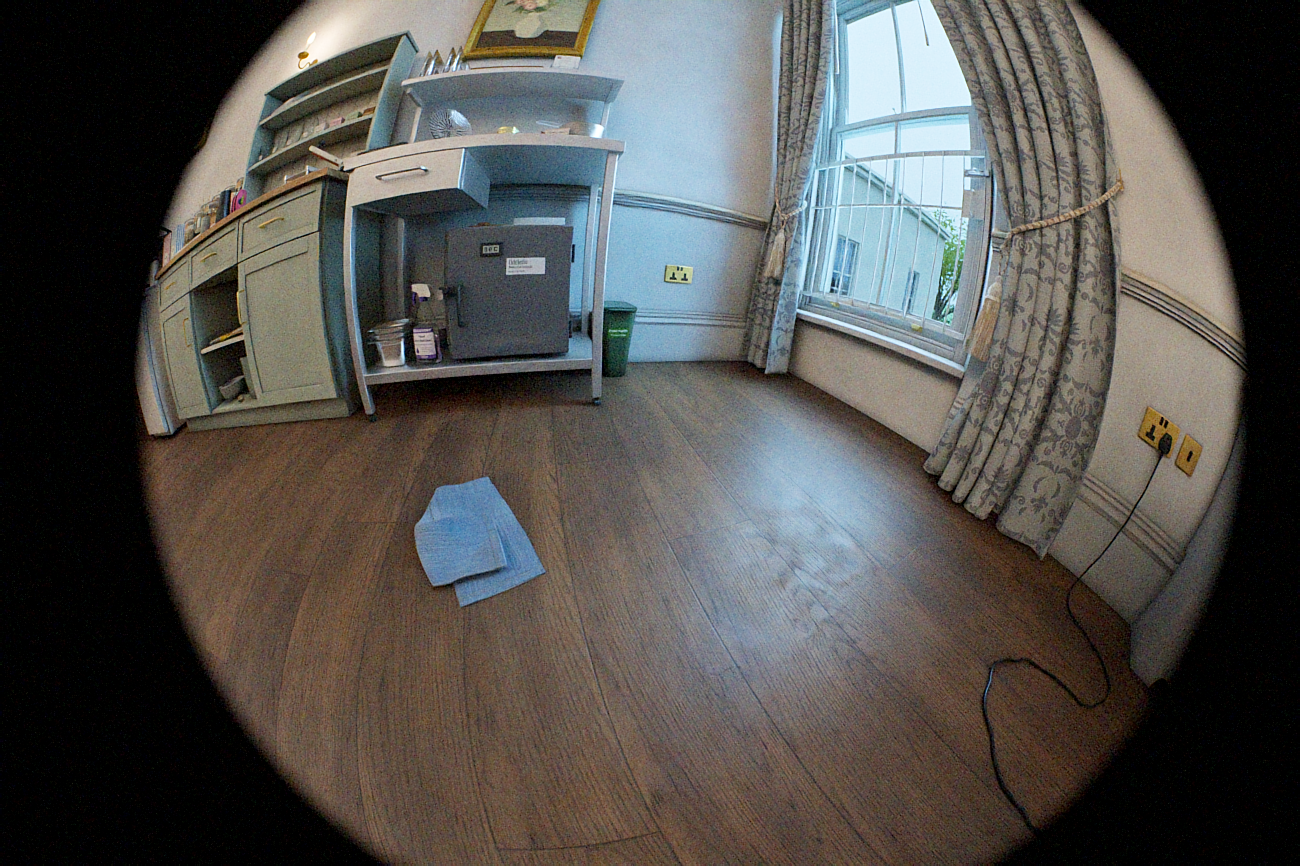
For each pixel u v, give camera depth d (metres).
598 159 0.794
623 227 1.302
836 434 1.071
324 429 0.597
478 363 0.853
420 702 0.175
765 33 0.976
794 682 0.314
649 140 1.149
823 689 0.298
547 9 0.566
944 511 0.675
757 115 1.252
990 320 0.595
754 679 0.322
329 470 0.466
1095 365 0.338
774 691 0.303
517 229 0.749
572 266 1.287
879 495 0.745
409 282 0.971
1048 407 0.498
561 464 0.738
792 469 0.838
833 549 0.567
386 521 0.425
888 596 0.446
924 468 0.834
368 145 0.483
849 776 0.164
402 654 0.224
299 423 0.565
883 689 0.279
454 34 0.456
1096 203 0.198
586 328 1.349
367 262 0.737
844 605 0.439
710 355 1.750
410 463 0.606
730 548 0.562
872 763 0.173
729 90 1.134
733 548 0.563
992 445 0.665
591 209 1.134
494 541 0.466
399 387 0.978
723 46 0.978
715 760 0.210
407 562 0.369
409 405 0.865
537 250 0.802
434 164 0.513
